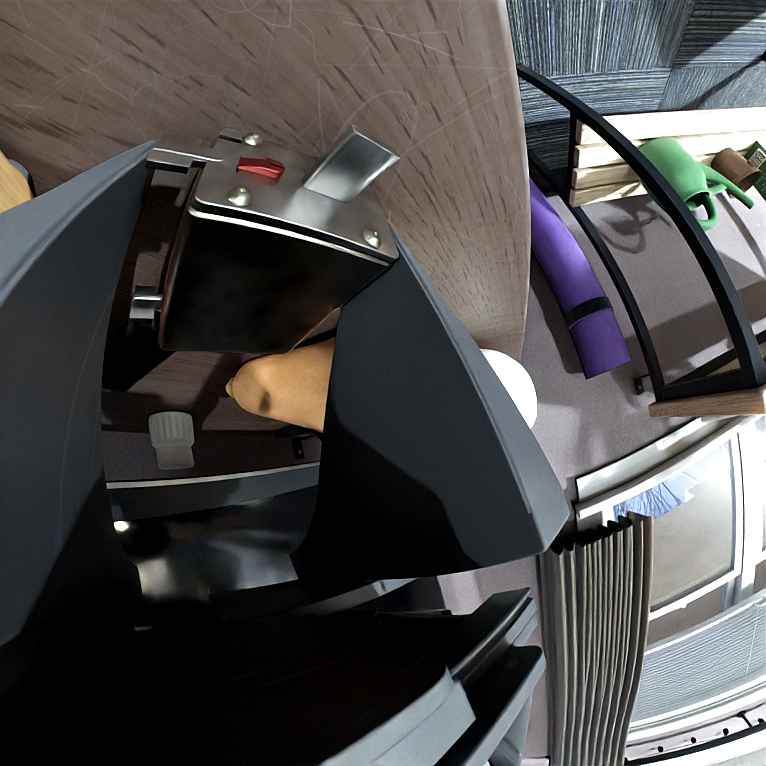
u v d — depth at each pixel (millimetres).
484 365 54
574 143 316
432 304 54
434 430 52
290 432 392
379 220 59
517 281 142
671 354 462
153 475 266
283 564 183
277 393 133
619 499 443
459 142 54
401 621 57
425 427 54
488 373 53
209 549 133
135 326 70
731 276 351
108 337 76
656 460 445
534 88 330
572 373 579
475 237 99
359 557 67
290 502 222
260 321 65
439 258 110
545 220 470
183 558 112
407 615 58
